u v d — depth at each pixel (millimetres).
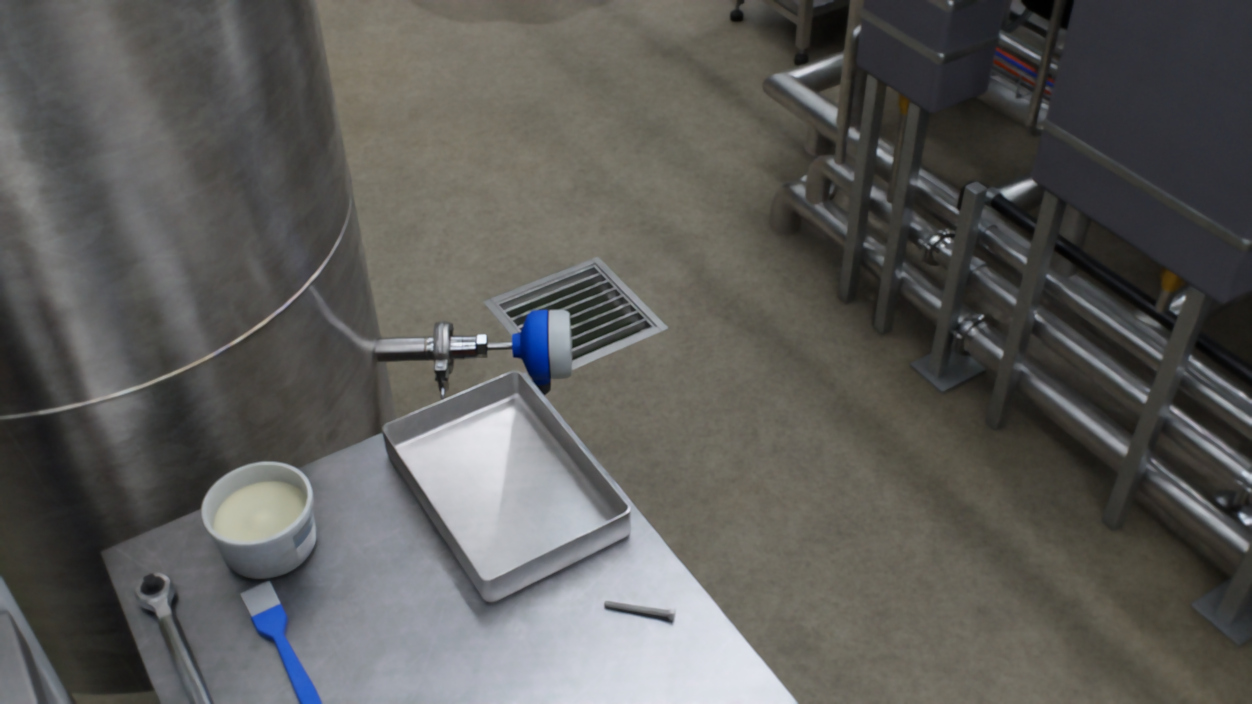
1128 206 1965
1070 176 2047
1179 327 1973
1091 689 2046
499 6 3818
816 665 2087
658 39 3653
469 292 2816
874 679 2065
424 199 3082
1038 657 2092
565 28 3710
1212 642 2108
